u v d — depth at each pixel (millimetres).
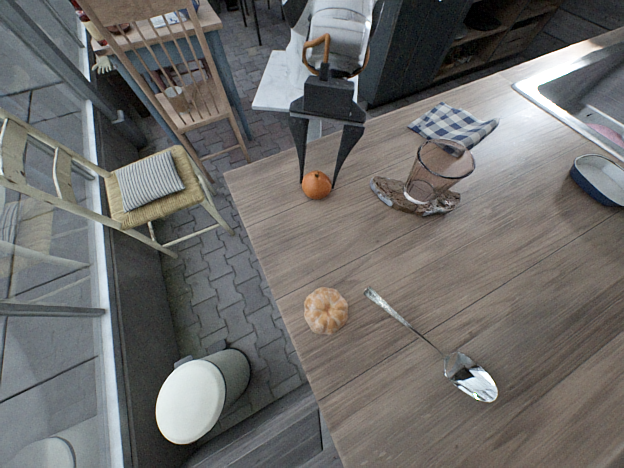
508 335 304
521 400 272
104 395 703
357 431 260
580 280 338
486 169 436
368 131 486
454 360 289
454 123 483
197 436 662
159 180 920
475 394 264
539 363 290
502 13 1779
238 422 961
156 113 1258
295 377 1033
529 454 217
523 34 1988
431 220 386
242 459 590
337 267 349
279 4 2813
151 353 907
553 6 1855
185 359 762
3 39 2459
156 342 962
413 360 292
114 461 633
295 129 343
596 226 379
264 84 664
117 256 968
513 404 271
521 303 323
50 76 2135
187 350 1085
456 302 324
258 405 987
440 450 252
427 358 293
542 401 265
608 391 236
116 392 706
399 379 283
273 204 403
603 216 387
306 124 338
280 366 1053
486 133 446
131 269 1017
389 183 405
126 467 635
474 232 375
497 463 225
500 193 410
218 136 1755
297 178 429
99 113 1376
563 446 209
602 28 1741
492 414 266
